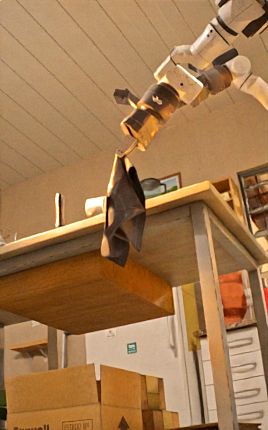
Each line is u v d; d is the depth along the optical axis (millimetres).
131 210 1177
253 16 1149
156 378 1576
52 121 4008
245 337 2755
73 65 3479
